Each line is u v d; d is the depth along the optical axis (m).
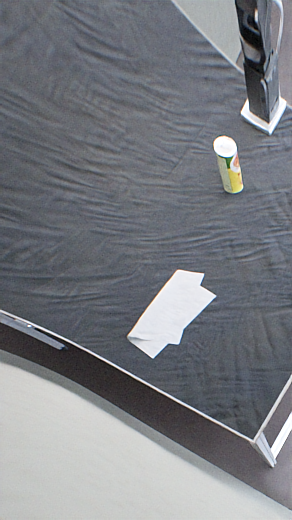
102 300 0.869
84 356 1.784
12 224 0.950
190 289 0.881
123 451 0.408
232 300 0.867
